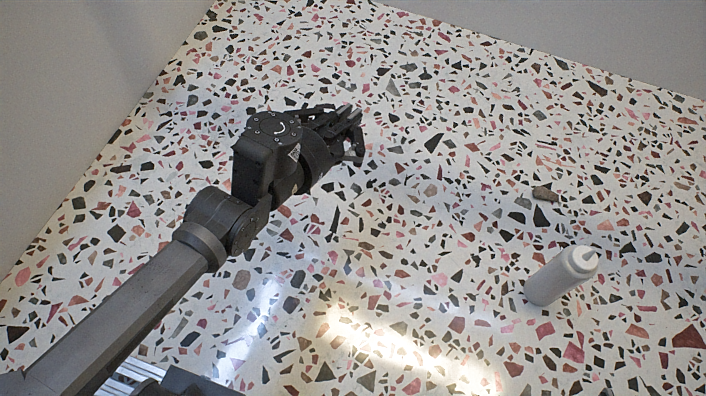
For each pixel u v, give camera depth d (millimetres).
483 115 1039
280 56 1083
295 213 899
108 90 898
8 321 775
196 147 954
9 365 744
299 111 636
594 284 869
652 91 1104
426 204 926
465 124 1025
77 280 813
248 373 761
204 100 1011
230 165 940
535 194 934
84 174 910
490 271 869
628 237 920
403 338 802
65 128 826
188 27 1083
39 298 795
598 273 880
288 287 831
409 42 1130
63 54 768
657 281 880
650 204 958
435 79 1080
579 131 1035
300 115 632
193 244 430
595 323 835
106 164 923
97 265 828
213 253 434
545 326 827
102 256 836
